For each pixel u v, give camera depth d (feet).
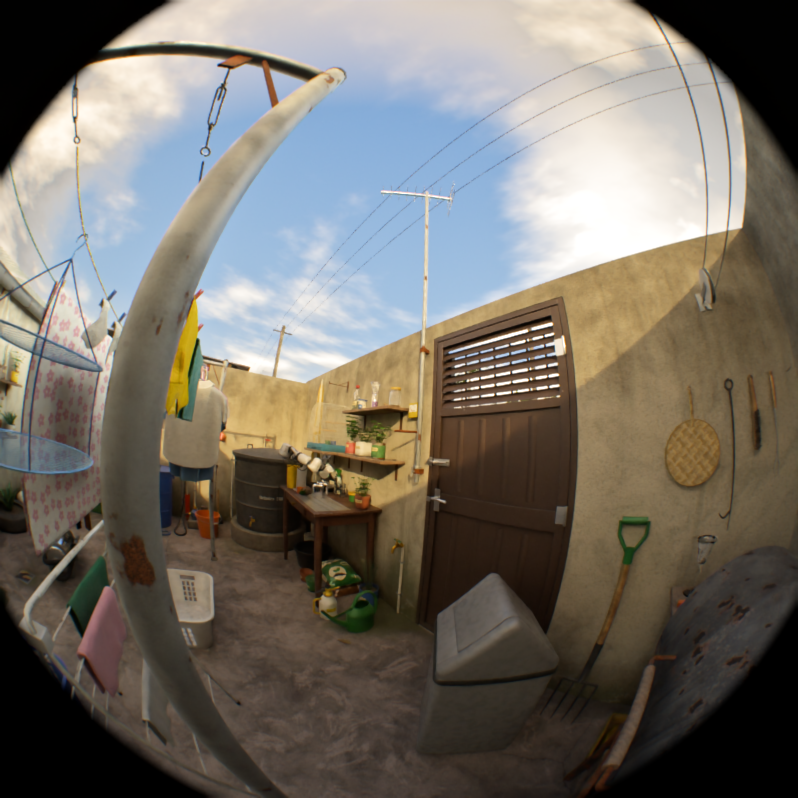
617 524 2.302
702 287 1.513
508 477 3.871
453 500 4.573
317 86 0.587
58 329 1.439
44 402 1.256
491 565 3.646
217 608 3.458
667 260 2.075
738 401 1.239
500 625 1.522
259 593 4.650
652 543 1.823
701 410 1.695
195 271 0.402
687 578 1.205
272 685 1.906
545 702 1.495
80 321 2.024
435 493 4.938
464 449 4.697
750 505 0.795
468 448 4.630
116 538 0.220
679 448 1.838
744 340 1.162
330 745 0.953
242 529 7.277
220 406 5.205
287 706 1.541
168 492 6.679
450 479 4.805
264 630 3.318
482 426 4.458
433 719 1.153
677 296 2.008
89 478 2.590
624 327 2.688
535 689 1.126
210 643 2.272
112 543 0.211
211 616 2.469
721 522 1.106
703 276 1.397
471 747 0.876
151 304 0.320
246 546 7.067
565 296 3.482
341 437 8.552
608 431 2.725
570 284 3.417
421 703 1.976
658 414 2.192
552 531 3.012
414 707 1.886
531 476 3.541
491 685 1.238
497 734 0.927
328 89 0.659
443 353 5.563
